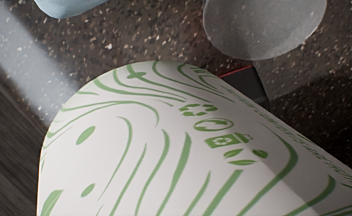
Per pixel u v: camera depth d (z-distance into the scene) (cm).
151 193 9.9
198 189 9.5
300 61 41.2
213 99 13.3
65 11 17.8
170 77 14.8
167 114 12.5
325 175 9.8
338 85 43.2
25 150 170.6
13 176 176.0
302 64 41.4
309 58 41.2
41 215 13.1
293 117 44.3
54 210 12.1
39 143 169.9
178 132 11.6
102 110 14.0
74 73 38.7
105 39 37.5
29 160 173.2
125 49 38.2
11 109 160.9
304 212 8.4
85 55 38.0
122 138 12.2
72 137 13.9
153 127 12.1
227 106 12.9
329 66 41.9
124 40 37.8
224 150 10.6
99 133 13.0
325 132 45.9
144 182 10.3
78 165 12.5
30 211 186.4
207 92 13.7
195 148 10.8
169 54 39.0
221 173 9.8
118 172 11.1
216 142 10.9
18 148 169.7
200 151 10.7
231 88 15.2
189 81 14.5
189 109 12.6
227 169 9.9
